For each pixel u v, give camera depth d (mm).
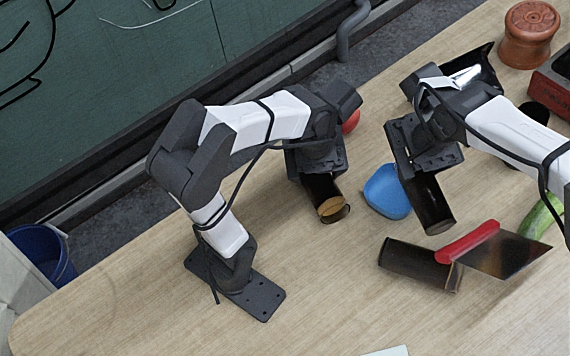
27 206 2134
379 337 1187
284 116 1023
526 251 1167
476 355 1151
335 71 2491
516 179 1315
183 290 1281
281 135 1046
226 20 2096
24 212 2144
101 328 1263
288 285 1259
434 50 1509
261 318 1221
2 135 1879
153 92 2112
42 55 1783
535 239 1214
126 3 1832
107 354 1235
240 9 2101
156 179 960
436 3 2600
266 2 2150
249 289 1254
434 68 1033
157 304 1273
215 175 937
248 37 2206
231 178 1400
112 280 1312
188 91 2188
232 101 2360
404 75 1483
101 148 2112
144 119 2150
